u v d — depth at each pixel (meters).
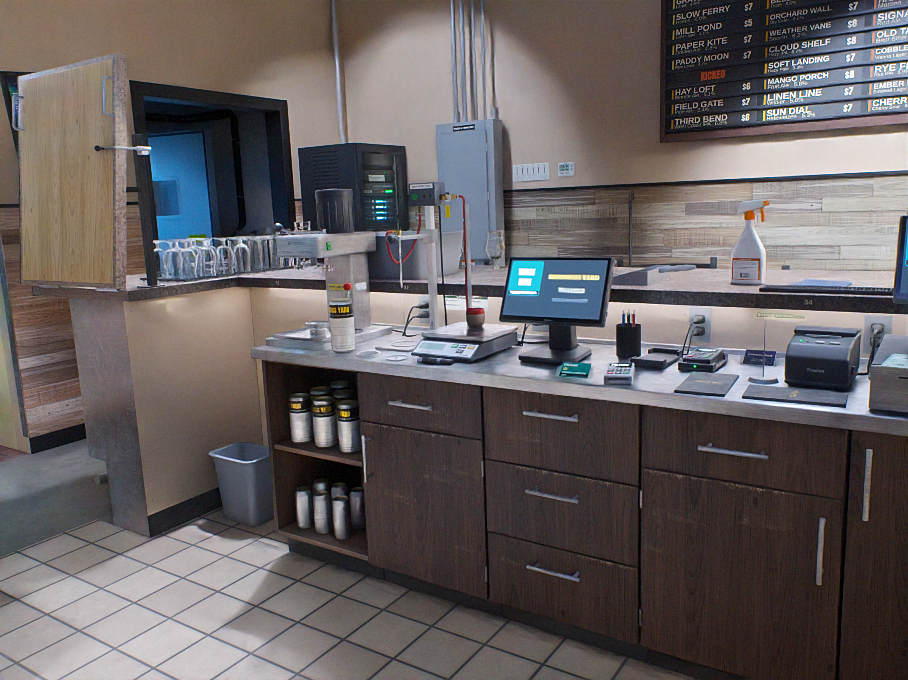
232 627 2.474
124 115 2.928
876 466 1.703
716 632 1.981
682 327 2.437
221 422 3.468
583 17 5.195
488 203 5.637
